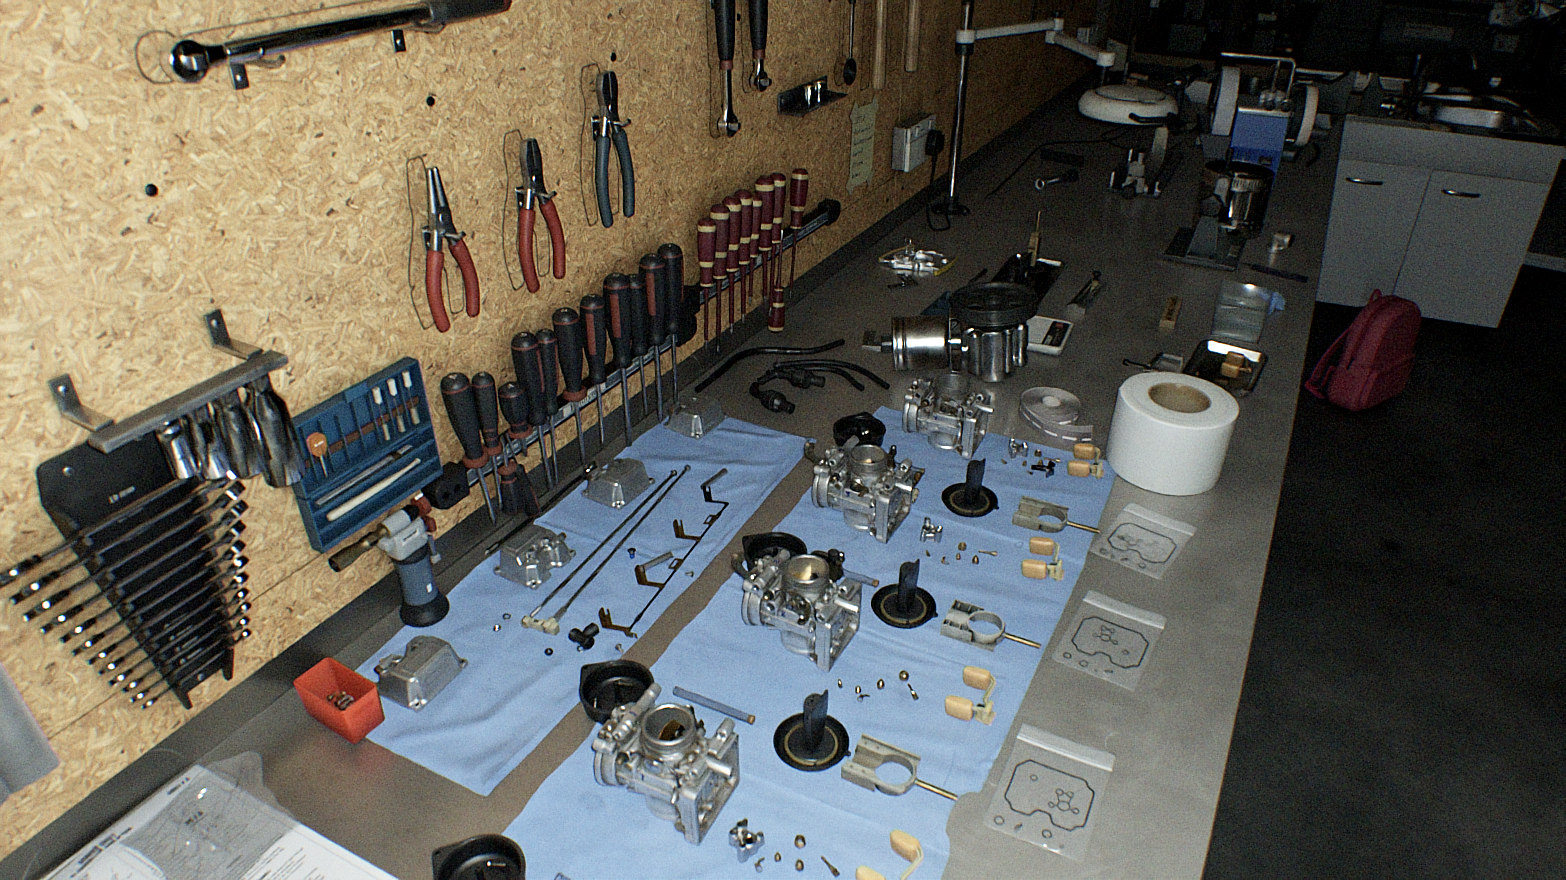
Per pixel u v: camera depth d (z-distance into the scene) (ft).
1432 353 12.035
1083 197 7.739
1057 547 3.795
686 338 4.682
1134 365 5.227
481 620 3.537
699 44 4.289
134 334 2.432
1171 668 3.336
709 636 3.477
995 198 7.697
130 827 2.741
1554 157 10.606
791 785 2.926
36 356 2.232
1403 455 9.994
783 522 4.052
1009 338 4.829
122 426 2.279
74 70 2.143
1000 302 4.911
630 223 4.188
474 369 3.577
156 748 2.834
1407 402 10.957
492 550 3.893
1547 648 7.534
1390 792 6.393
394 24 2.726
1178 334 5.597
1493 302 11.586
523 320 3.746
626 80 3.914
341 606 3.290
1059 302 5.973
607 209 3.865
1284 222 7.288
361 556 3.316
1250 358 5.289
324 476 3.056
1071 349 5.425
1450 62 16.781
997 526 4.031
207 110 2.449
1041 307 5.908
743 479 4.319
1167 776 2.945
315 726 3.106
